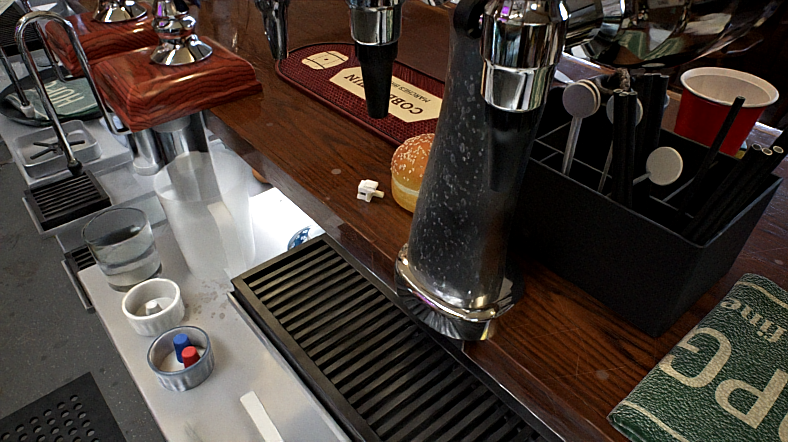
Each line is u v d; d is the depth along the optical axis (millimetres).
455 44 338
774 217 602
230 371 650
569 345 467
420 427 470
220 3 1190
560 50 221
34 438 1494
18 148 1218
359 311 538
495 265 454
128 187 1123
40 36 902
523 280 486
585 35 236
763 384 425
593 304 503
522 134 247
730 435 392
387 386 502
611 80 721
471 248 430
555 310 498
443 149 391
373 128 744
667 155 427
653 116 432
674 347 459
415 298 478
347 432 461
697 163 522
